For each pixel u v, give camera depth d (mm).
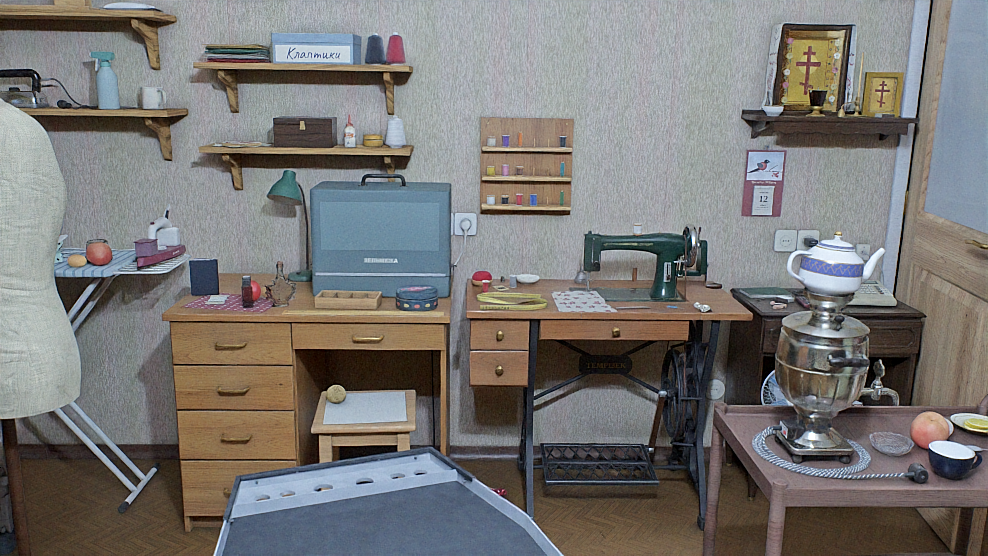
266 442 2723
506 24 3004
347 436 2612
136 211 3127
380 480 1617
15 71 2892
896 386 3038
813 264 1730
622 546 2759
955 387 2759
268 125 3066
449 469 1647
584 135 3101
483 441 3371
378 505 1525
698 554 2719
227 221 3143
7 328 1717
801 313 1816
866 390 1823
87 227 3136
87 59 2999
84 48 2990
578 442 3381
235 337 2640
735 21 3020
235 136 3072
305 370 2844
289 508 1510
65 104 2840
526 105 3071
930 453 1746
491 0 2984
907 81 3069
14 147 1648
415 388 3312
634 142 3111
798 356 1751
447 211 2777
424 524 1463
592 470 3008
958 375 2741
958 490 1649
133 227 3140
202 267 2804
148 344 3246
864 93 3011
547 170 3119
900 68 3071
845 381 1729
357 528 1446
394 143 2942
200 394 2680
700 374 2923
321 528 1445
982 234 2627
